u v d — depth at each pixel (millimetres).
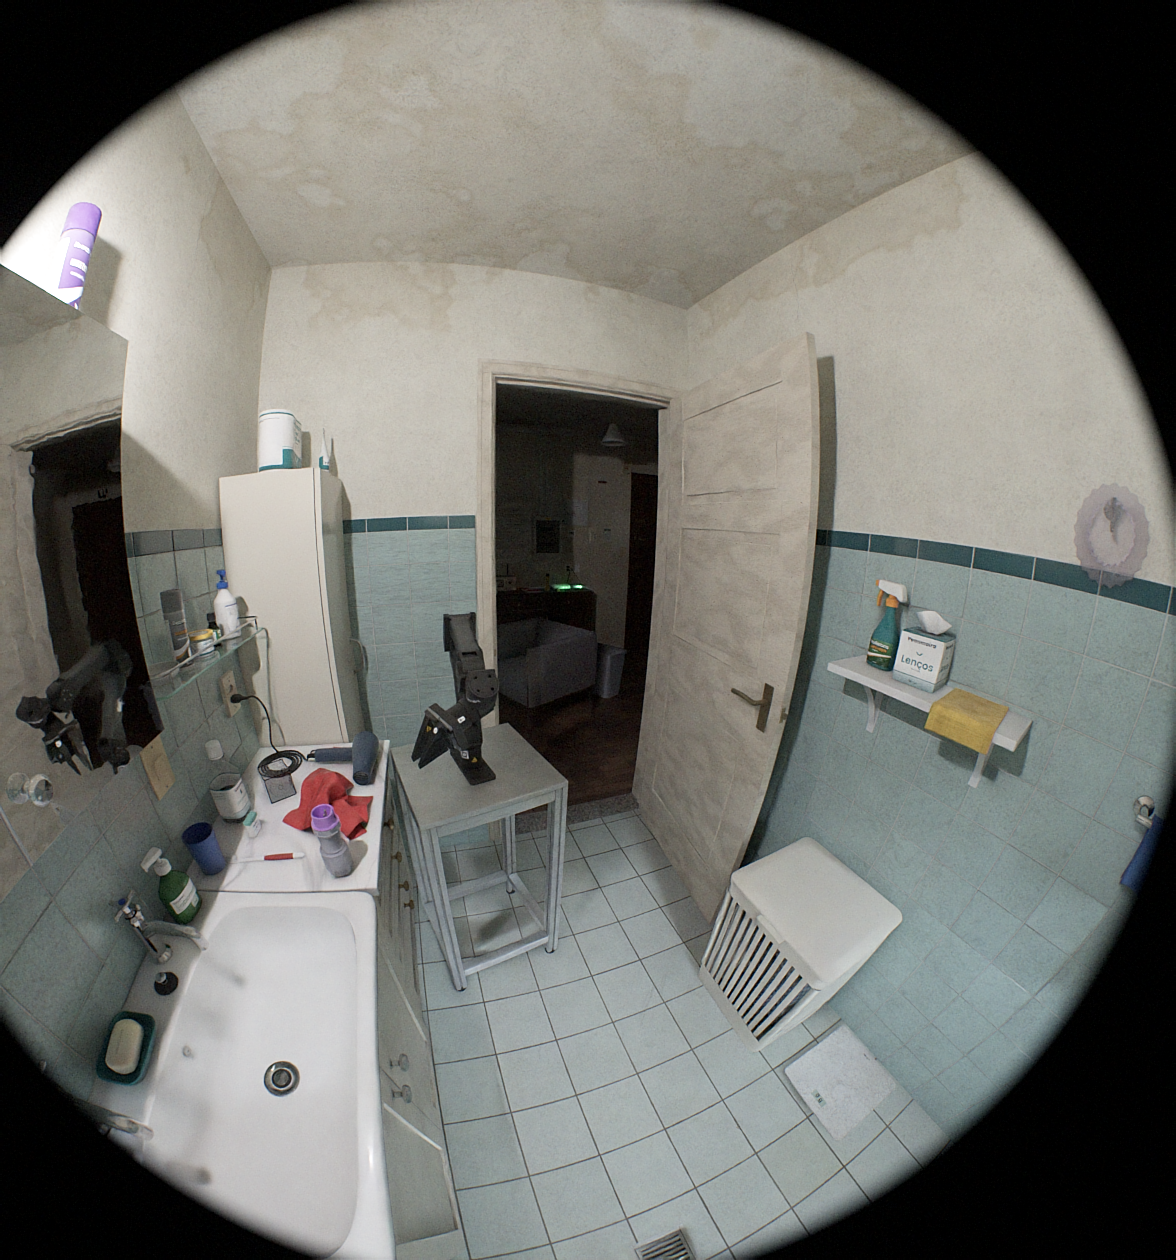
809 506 876
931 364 576
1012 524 487
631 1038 892
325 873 680
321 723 1167
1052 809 380
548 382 1400
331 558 1144
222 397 856
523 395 2868
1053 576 406
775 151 474
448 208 833
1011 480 469
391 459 1318
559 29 243
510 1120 643
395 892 966
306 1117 292
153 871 491
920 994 558
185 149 302
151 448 581
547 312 1301
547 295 1279
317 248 916
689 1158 487
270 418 925
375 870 708
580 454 4097
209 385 771
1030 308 289
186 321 589
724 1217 299
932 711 579
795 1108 545
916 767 745
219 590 838
